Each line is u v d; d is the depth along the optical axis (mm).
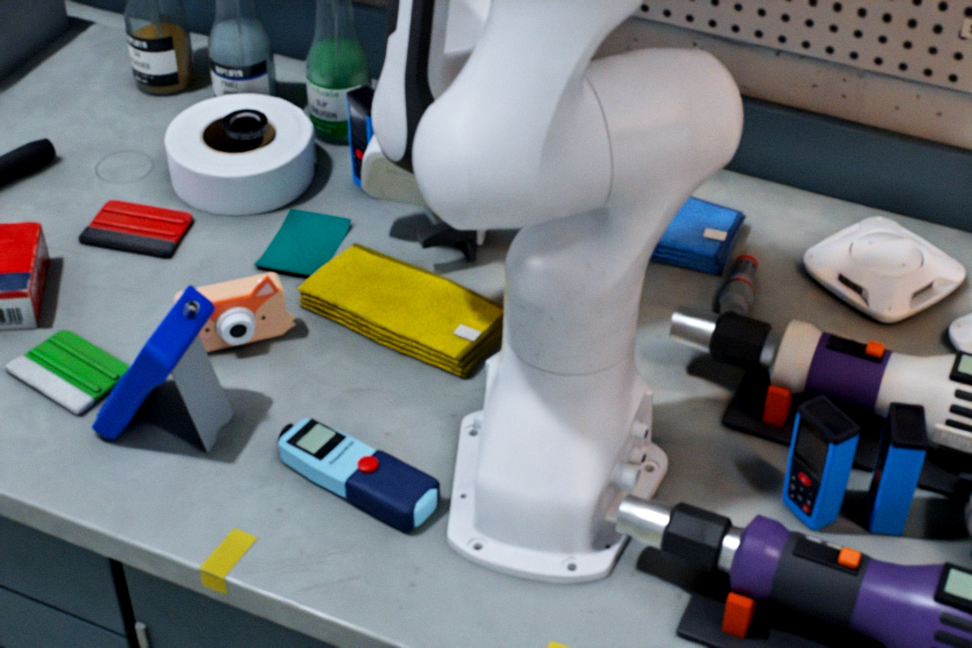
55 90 1798
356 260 1520
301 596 1231
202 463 1342
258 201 1607
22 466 1337
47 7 1852
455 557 1263
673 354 1455
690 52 1140
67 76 1822
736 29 1579
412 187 1526
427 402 1402
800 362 1341
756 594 1174
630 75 1106
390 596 1231
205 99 1786
